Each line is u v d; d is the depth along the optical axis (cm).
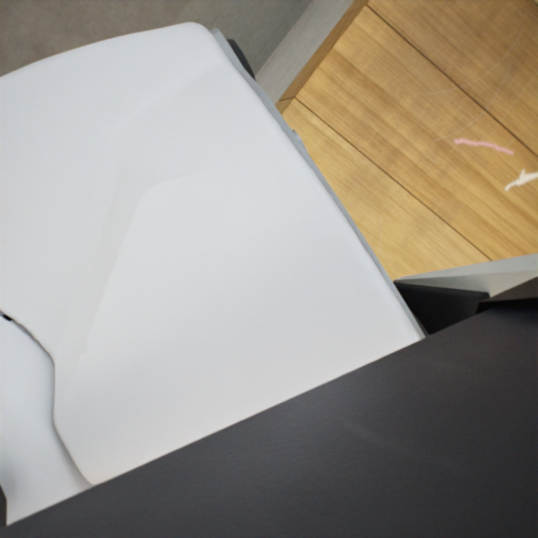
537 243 33.9
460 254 33.5
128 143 14.1
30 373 13.7
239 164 13.0
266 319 12.4
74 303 14.0
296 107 31.2
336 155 31.8
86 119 14.2
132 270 13.0
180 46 14.6
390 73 31.6
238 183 12.9
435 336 6.5
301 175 12.7
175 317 12.7
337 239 12.2
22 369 13.7
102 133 14.2
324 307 12.1
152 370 12.8
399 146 32.2
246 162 13.0
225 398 12.5
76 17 115.3
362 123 31.8
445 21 31.5
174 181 13.1
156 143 13.8
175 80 14.4
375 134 31.9
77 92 14.3
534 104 32.8
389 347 11.9
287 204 12.6
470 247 33.5
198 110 13.8
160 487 5.3
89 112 14.3
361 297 12.0
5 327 14.1
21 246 14.1
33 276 14.1
